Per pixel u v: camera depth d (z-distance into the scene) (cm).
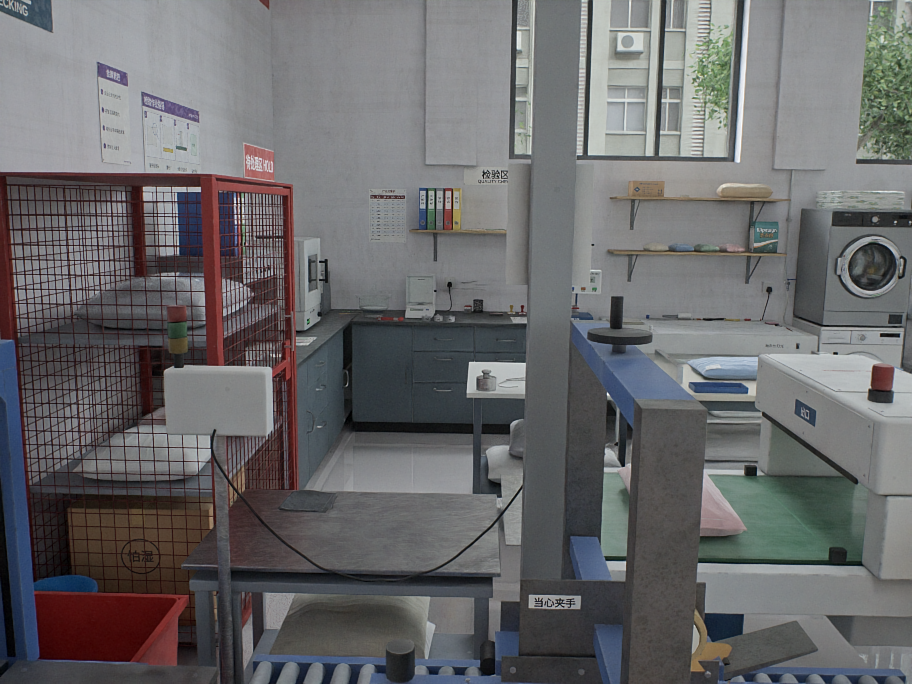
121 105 364.0
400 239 642.1
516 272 200.5
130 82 373.6
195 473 293.5
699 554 218.2
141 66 385.3
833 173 626.3
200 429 203.4
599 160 629.0
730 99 636.1
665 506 99.5
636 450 100.5
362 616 235.2
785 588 208.5
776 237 615.1
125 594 258.3
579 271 200.1
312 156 633.8
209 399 202.1
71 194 321.5
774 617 333.7
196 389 201.8
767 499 260.9
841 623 222.5
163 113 412.3
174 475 291.5
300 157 634.1
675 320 631.4
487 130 627.4
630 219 634.9
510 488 272.0
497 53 618.1
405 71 621.9
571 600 139.5
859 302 579.0
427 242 642.3
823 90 610.9
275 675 186.4
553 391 194.8
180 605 252.0
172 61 423.8
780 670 184.7
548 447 197.0
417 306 607.4
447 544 231.4
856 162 638.5
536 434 196.6
